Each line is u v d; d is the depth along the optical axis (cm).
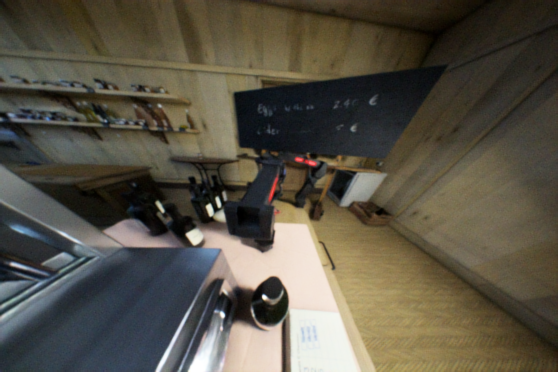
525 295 70.7
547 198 66.8
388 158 162.2
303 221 66.3
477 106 92.5
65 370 8.3
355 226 148.5
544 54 70.1
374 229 145.0
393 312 72.0
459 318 70.9
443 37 114.9
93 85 139.2
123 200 120.6
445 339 62.7
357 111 105.2
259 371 22.1
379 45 122.8
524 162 73.6
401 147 146.4
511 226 76.2
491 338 63.9
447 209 104.5
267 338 25.9
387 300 77.5
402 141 145.7
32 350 9.0
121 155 191.7
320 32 117.1
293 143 143.1
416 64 131.7
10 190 9.8
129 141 178.5
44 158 267.9
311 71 134.1
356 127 111.5
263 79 137.7
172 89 142.3
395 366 54.1
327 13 109.5
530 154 72.0
